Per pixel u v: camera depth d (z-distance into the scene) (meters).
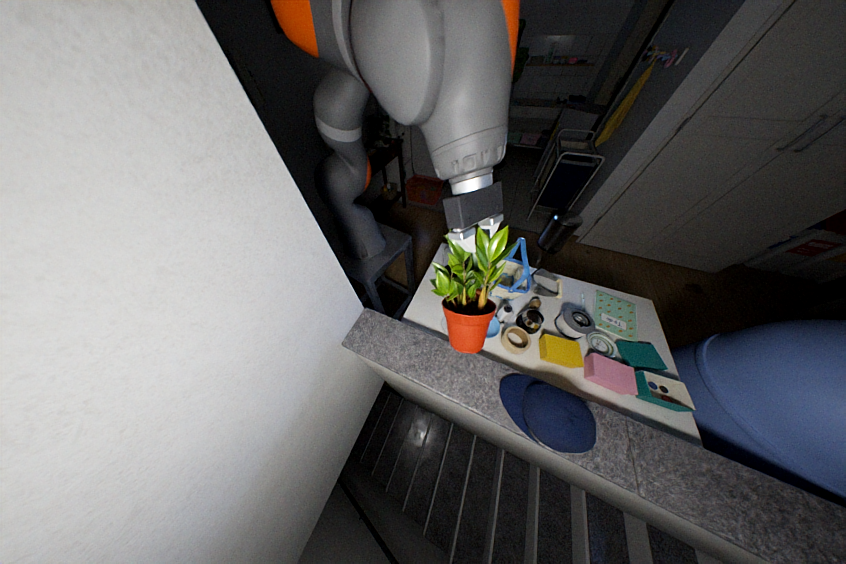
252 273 0.338
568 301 0.830
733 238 1.546
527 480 1.742
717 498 0.439
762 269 1.789
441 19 0.156
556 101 3.100
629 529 1.316
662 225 1.671
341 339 0.686
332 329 0.616
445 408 1.044
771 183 1.269
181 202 0.236
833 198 1.214
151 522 0.314
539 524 1.477
